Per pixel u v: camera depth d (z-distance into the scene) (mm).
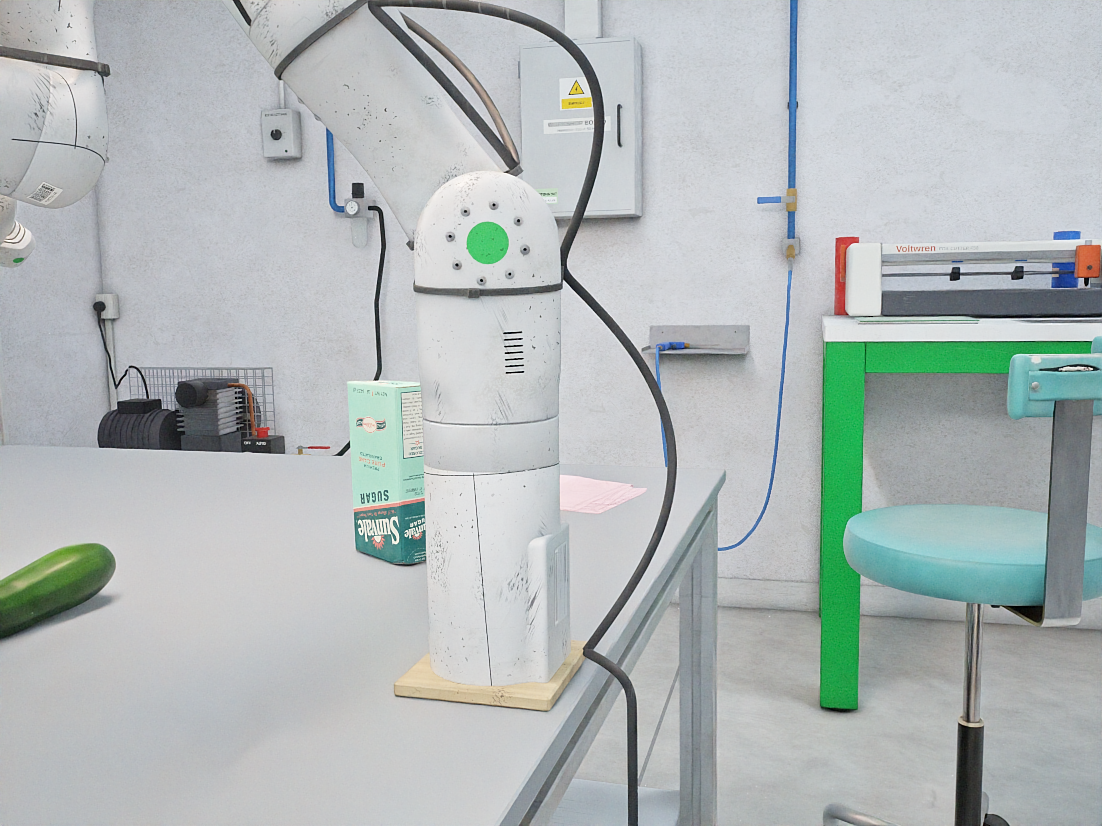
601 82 2956
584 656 692
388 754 594
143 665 741
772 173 2998
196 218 3488
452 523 661
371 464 1005
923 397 2967
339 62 643
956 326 2211
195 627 823
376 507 1009
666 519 717
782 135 2978
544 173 3030
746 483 3125
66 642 793
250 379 3509
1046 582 1318
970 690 1559
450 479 658
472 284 635
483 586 659
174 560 1029
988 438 2936
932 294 2520
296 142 3324
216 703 671
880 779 2064
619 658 875
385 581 943
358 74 651
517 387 647
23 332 3253
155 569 997
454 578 665
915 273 2709
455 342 641
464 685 669
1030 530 1490
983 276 2888
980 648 1551
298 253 3408
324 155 3343
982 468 2949
